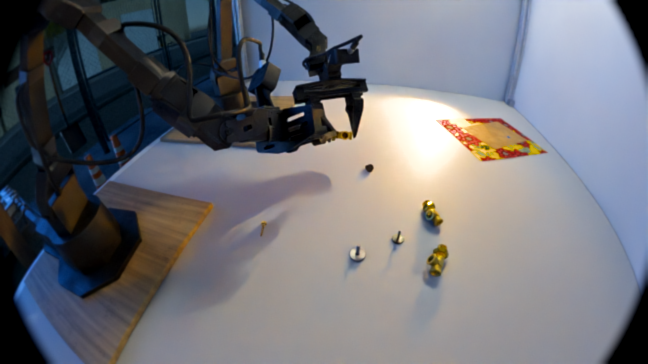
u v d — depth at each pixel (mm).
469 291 297
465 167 539
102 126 2275
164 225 392
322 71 479
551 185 471
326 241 386
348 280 329
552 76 607
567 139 550
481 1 738
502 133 683
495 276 310
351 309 293
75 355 177
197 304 291
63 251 243
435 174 519
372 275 334
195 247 372
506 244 354
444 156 577
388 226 407
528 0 647
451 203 444
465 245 363
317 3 897
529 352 205
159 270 316
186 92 264
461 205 438
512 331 236
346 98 509
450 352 233
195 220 404
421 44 914
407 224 409
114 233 329
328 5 895
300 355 245
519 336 228
